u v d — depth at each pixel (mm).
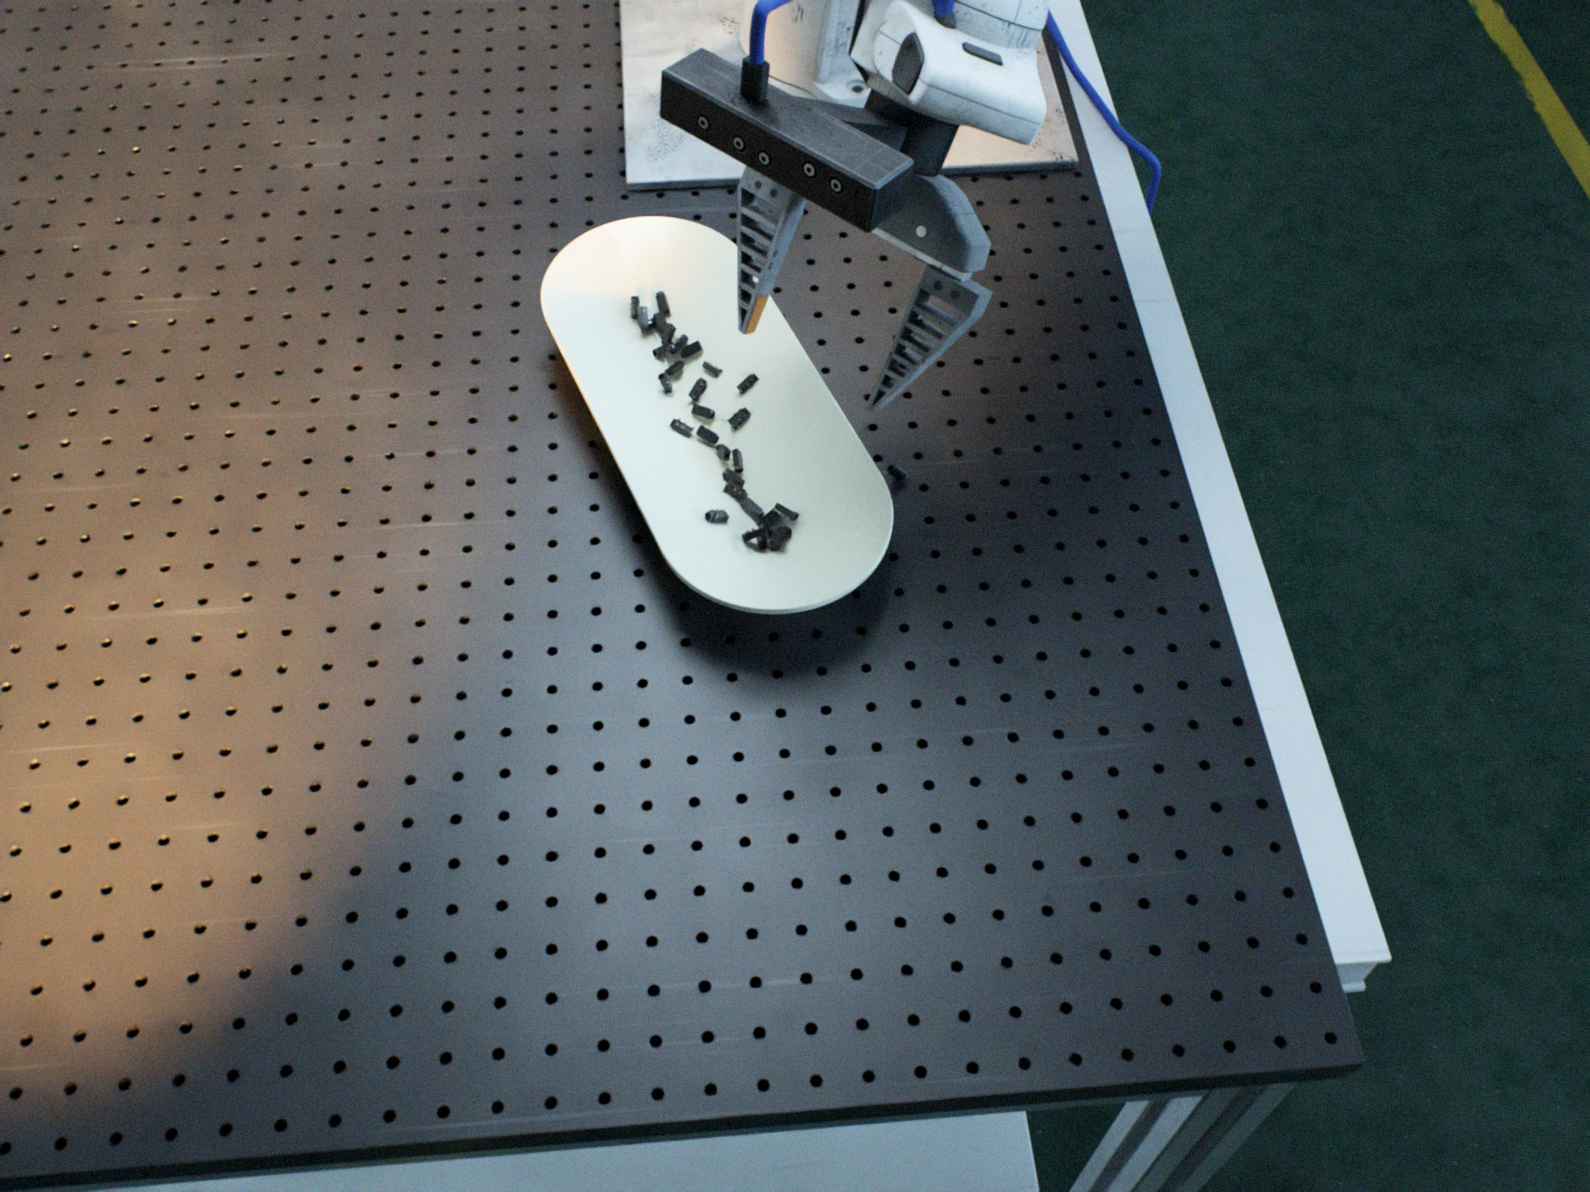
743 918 768
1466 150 2368
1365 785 1731
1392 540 1931
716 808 803
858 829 797
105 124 1116
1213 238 2248
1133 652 865
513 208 1069
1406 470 1997
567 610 874
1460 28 2548
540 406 963
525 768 816
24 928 761
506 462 937
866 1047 731
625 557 896
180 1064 723
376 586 883
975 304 785
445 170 1091
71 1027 733
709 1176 1252
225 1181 1246
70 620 867
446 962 761
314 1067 723
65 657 853
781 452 911
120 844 796
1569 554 1921
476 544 901
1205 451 952
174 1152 700
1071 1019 740
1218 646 869
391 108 1130
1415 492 1976
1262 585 893
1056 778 816
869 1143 1268
